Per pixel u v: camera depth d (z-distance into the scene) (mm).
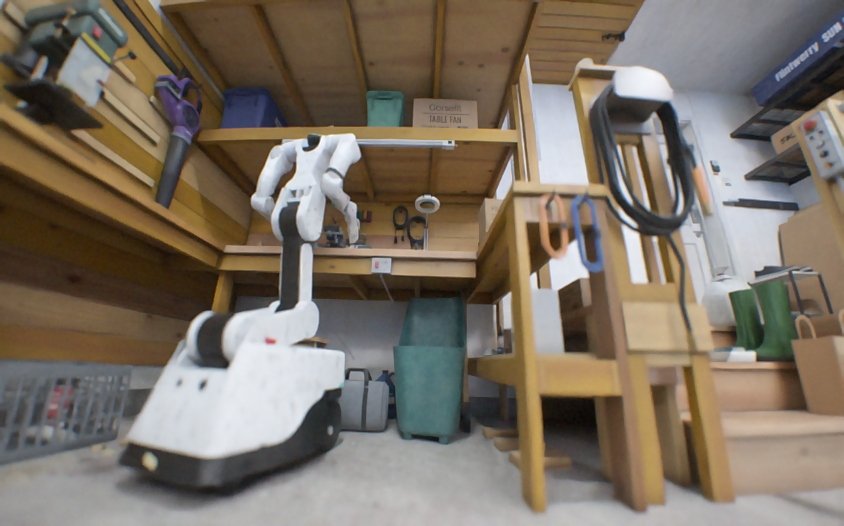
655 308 809
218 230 1956
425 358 1301
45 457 745
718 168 2388
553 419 1892
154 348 1469
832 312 1723
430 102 1830
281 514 614
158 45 1399
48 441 818
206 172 1820
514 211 883
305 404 880
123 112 1238
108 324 1225
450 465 982
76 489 606
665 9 2046
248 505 639
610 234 895
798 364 976
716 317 1502
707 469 718
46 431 829
